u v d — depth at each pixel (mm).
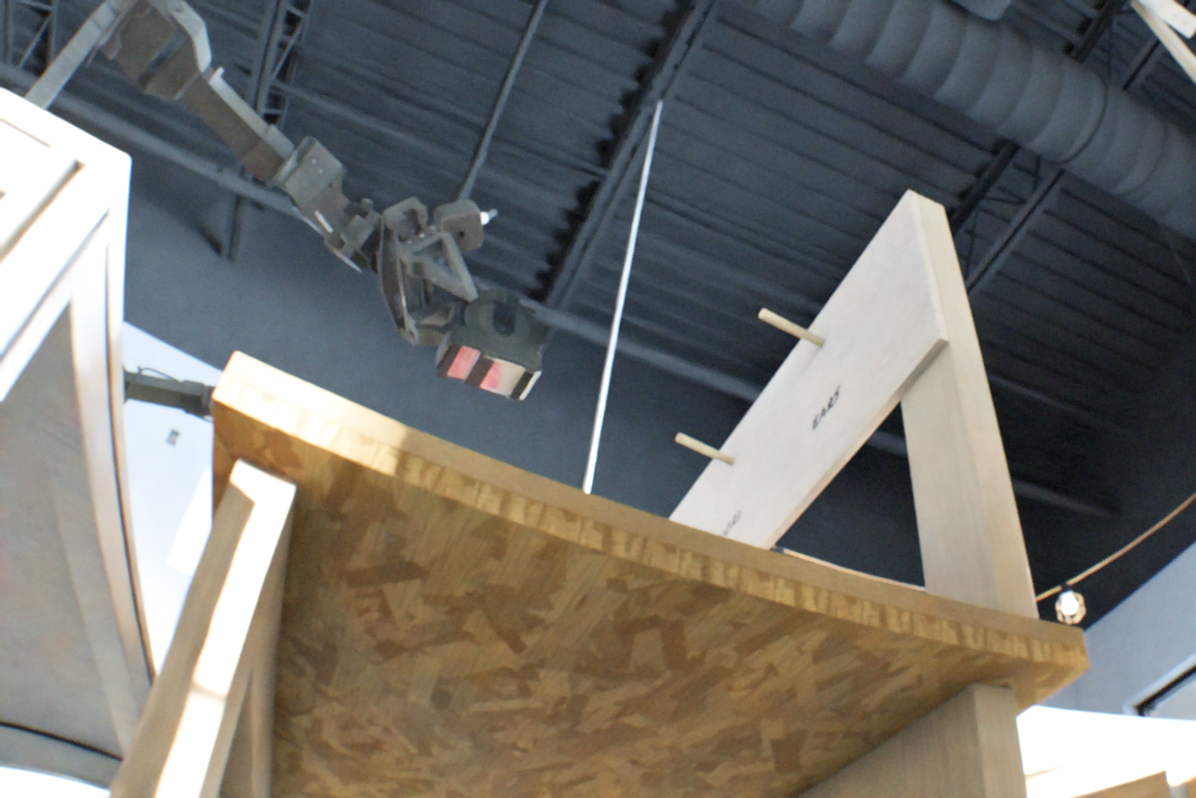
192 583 388
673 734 645
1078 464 6069
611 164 4748
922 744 613
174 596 3023
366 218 902
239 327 4212
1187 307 5382
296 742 730
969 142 4699
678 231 5038
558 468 4649
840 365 1103
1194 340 5474
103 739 805
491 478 498
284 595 550
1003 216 4990
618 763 686
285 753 757
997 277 5182
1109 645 5017
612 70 4462
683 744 657
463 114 4495
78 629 616
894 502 5659
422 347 4777
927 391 914
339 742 712
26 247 285
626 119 4591
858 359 1063
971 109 3573
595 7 4252
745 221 4956
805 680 589
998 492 771
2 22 3546
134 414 3504
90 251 336
